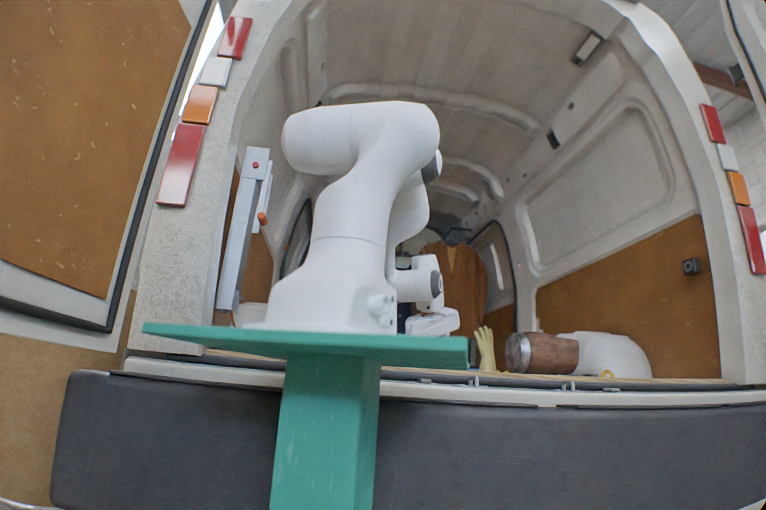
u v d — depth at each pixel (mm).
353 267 481
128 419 589
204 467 583
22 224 409
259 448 603
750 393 842
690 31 2773
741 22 1042
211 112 955
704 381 968
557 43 1599
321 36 1482
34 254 430
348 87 1929
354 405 453
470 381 838
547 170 2076
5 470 1125
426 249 2964
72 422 574
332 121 591
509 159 2349
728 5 1078
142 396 603
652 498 645
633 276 1506
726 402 826
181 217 873
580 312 1827
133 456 573
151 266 831
